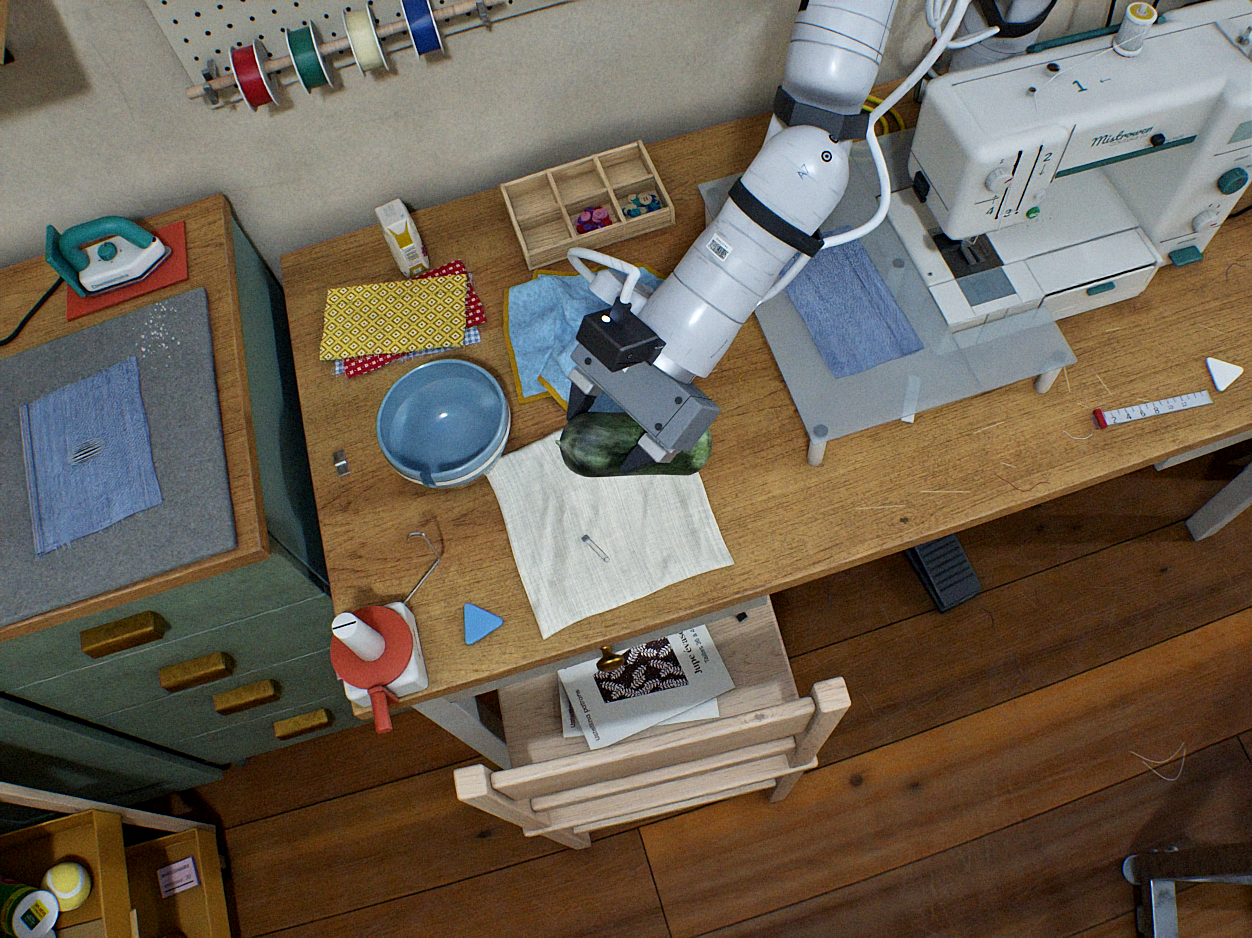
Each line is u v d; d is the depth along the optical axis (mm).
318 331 1200
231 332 1038
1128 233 1070
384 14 993
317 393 1160
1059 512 1803
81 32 912
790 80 685
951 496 1031
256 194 1181
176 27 926
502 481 1084
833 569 1022
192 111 1041
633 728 1249
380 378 1160
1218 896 1485
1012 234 1082
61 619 926
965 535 1802
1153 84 875
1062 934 1488
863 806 1611
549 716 1276
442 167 1242
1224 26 898
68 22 898
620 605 1012
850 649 1730
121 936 1208
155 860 1564
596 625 1006
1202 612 1693
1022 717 1647
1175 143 931
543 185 1256
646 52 1169
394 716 1750
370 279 1227
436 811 1670
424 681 974
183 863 1546
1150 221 1053
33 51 912
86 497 949
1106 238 1070
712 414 758
